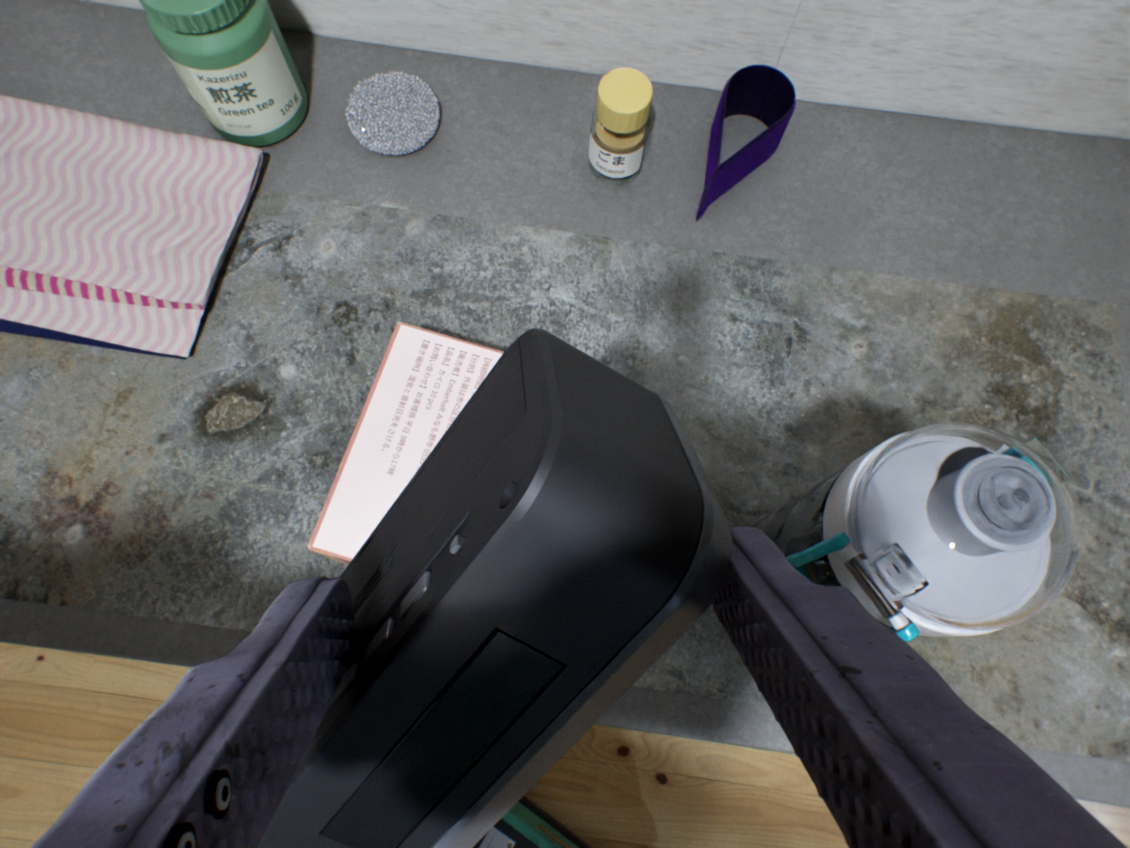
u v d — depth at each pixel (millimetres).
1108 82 532
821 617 108
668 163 560
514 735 136
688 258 536
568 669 130
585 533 119
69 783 1219
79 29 580
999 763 74
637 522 121
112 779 88
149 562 464
